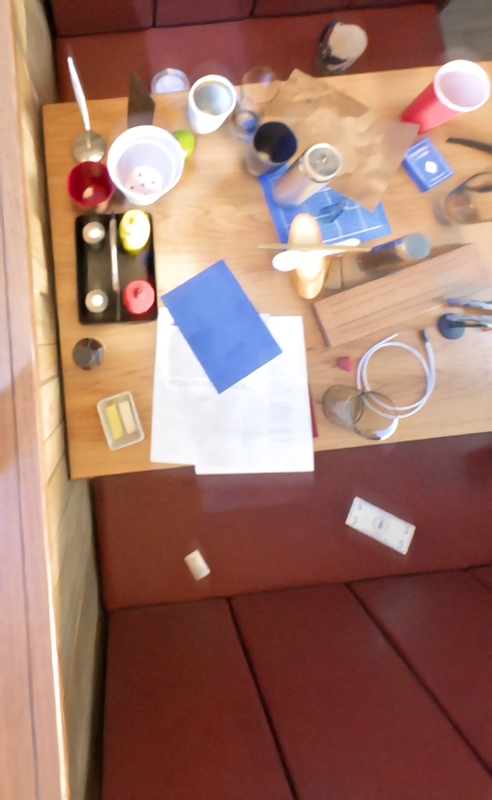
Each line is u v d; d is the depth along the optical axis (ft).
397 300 2.531
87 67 3.899
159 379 2.517
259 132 2.524
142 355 2.541
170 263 2.629
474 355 2.542
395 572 3.237
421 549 3.262
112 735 2.248
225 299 2.590
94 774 2.364
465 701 2.230
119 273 2.609
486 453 3.373
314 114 2.773
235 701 2.359
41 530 1.444
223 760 2.076
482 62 2.845
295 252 2.483
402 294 2.537
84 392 2.507
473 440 3.388
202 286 2.605
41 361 2.081
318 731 2.161
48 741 1.347
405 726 2.141
